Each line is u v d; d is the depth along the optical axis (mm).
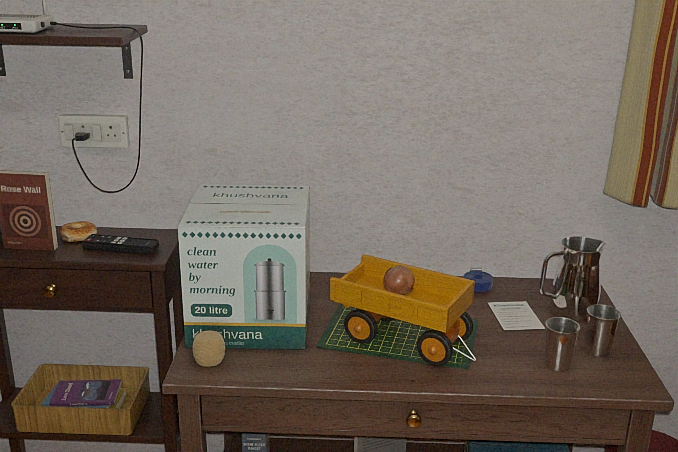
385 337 1902
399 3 1984
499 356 1833
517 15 1984
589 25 1986
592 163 2119
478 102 2069
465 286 1809
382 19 2000
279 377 1737
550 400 1683
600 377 1755
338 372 1760
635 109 1958
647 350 2323
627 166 2005
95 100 2106
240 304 1805
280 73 2061
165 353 2102
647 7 1878
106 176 2185
